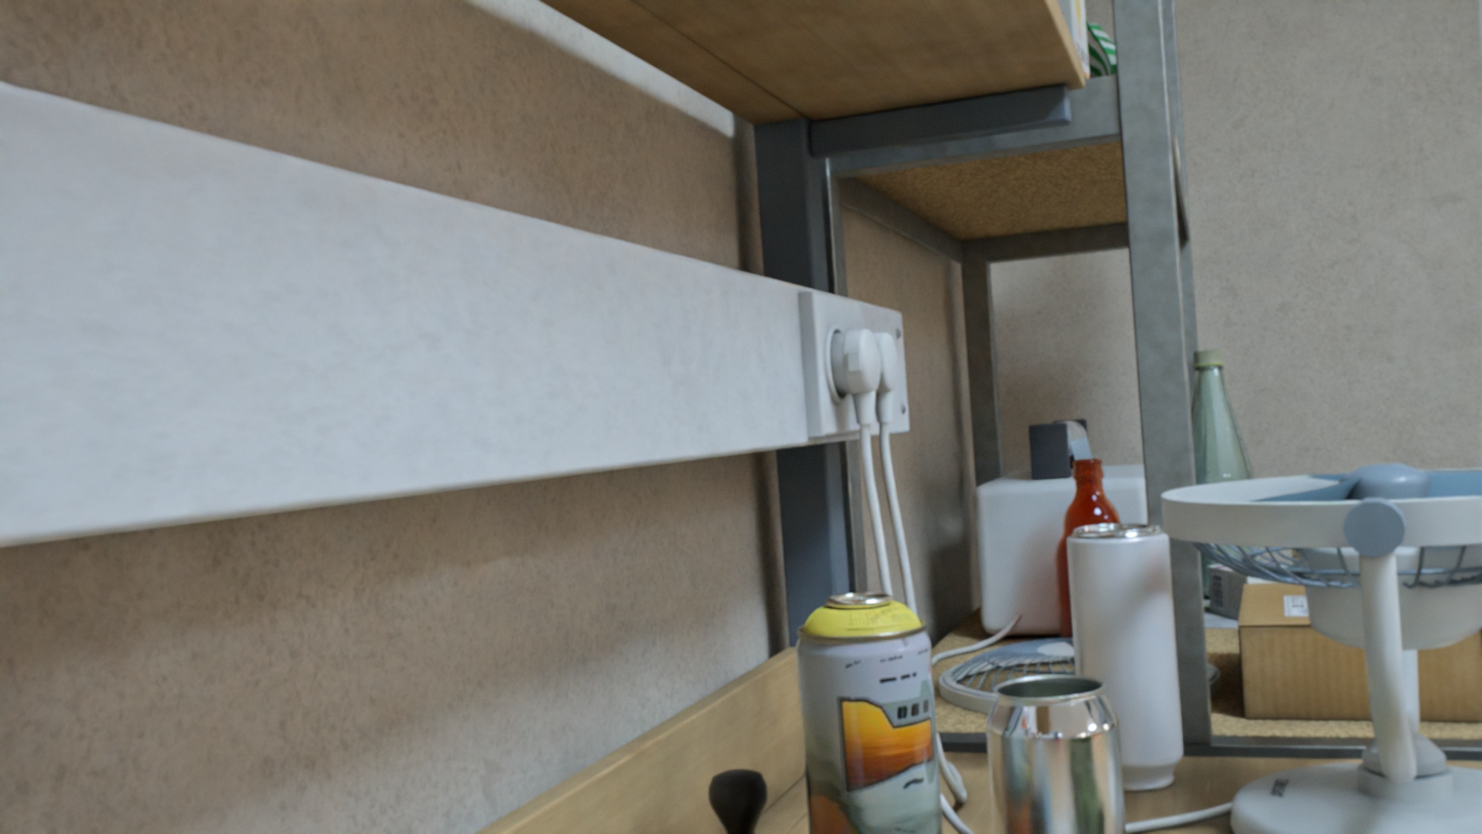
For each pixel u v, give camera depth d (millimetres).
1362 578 620
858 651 617
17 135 264
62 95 418
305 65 534
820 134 992
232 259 320
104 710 418
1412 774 680
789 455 994
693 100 941
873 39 792
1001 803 665
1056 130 1004
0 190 259
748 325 671
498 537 651
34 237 266
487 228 434
